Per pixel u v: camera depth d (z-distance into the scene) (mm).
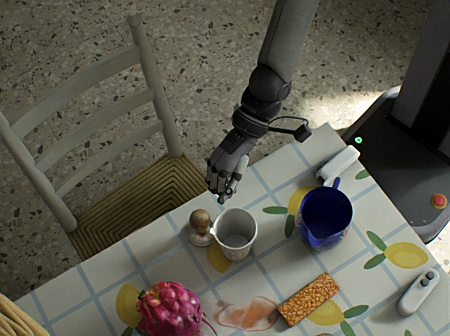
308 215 1233
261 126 1019
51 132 2225
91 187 2126
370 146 1882
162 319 1062
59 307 1185
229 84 2288
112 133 2215
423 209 1789
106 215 1595
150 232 1245
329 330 1150
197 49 2361
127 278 1206
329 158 1303
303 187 1277
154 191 1619
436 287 1178
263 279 1196
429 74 1640
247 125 1016
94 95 2286
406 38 2354
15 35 2421
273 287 1189
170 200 1607
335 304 1171
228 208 1144
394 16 2401
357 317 1159
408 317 1155
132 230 1579
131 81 2307
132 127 2223
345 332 1147
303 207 1202
